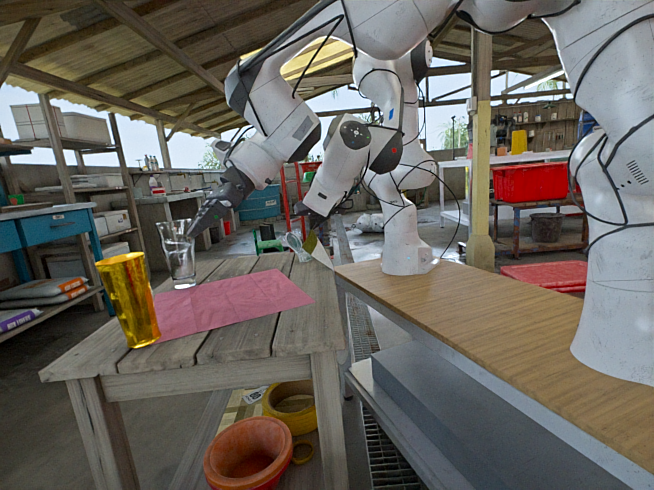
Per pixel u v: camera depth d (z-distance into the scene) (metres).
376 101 0.874
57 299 2.145
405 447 0.965
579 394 0.505
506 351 0.631
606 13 0.434
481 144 2.453
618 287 0.520
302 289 0.786
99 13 2.666
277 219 7.231
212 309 0.710
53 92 3.537
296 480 0.803
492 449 0.799
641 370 0.515
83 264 2.622
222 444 0.821
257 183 0.656
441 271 1.124
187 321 0.657
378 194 1.122
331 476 0.623
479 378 0.630
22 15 2.252
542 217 3.087
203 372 0.578
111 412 0.593
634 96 0.443
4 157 2.440
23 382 1.765
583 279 2.239
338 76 4.906
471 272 1.087
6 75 2.395
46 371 0.526
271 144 0.609
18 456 1.261
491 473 0.750
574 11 0.453
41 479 1.149
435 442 0.941
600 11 0.436
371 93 0.866
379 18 0.489
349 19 0.498
